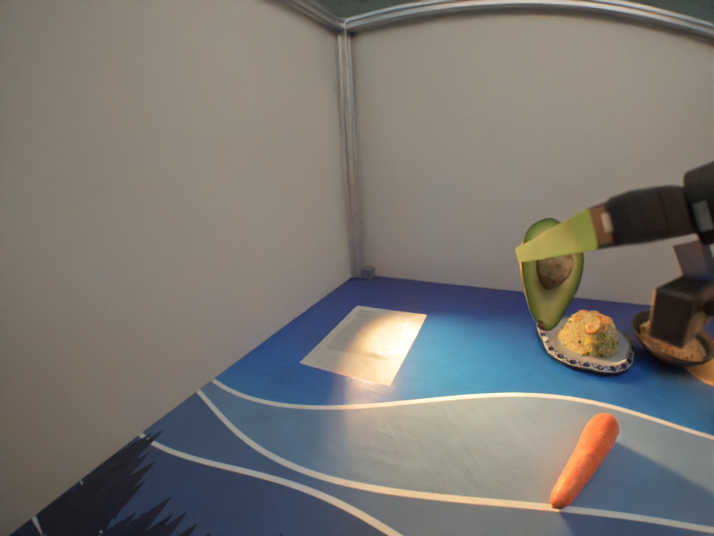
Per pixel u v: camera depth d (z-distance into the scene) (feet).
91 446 0.984
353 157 3.091
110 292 1.176
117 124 1.069
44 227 0.816
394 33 2.516
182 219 1.553
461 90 2.498
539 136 2.357
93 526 0.657
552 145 2.334
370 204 3.321
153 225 1.382
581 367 1.650
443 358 2.004
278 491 1.089
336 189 3.099
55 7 0.496
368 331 2.410
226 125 1.729
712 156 1.566
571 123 2.184
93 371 1.070
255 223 2.119
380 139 3.007
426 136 2.803
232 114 1.753
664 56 1.478
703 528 0.449
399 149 2.964
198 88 1.463
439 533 0.886
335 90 2.823
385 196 3.213
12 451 0.545
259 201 2.127
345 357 2.084
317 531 0.915
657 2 2.168
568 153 2.293
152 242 1.388
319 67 2.514
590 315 1.912
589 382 1.561
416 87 2.657
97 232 1.084
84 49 0.748
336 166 3.044
